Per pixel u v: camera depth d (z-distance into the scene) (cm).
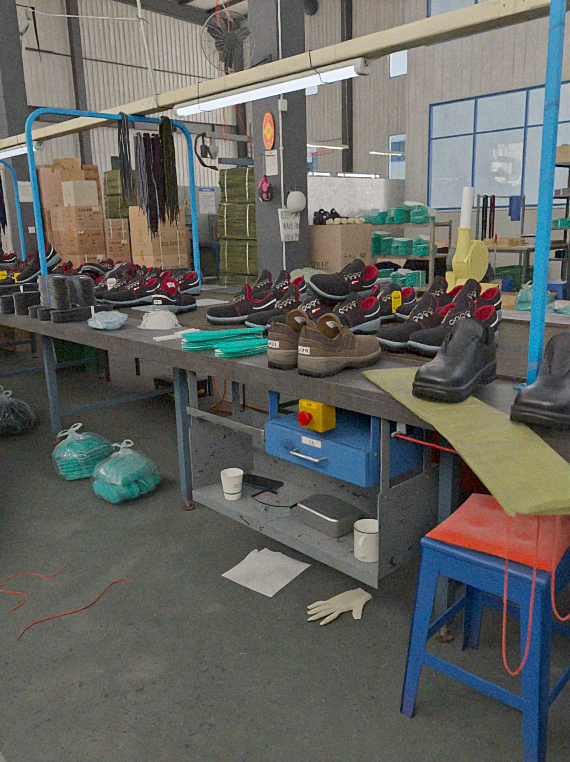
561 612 190.7
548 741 144.3
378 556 160.9
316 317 221.7
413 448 170.2
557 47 129.8
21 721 154.5
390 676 166.1
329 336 174.5
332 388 159.7
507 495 99.2
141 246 825.6
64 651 179.6
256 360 187.1
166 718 154.2
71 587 211.4
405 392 143.8
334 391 159.4
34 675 170.3
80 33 2204.7
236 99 286.4
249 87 278.8
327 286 215.3
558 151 848.1
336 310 219.7
